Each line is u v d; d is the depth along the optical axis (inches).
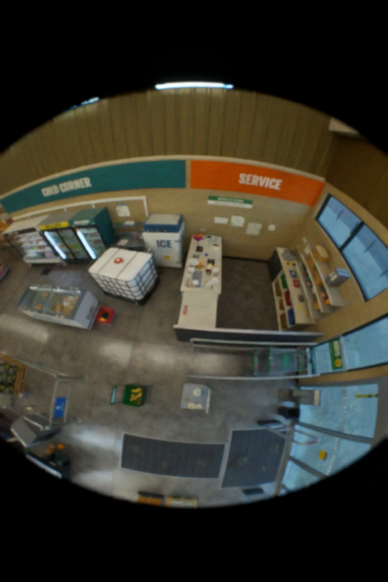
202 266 142.22
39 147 64.41
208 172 104.95
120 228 168.24
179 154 92.91
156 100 45.71
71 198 126.70
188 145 85.27
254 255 191.25
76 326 137.39
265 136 69.31
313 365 99.26
